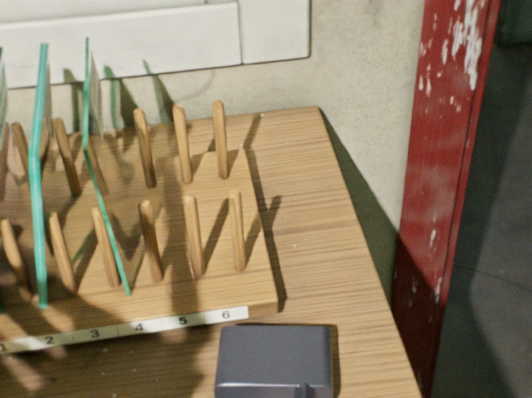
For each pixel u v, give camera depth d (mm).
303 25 817
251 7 795
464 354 1727
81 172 760
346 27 844
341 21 839
